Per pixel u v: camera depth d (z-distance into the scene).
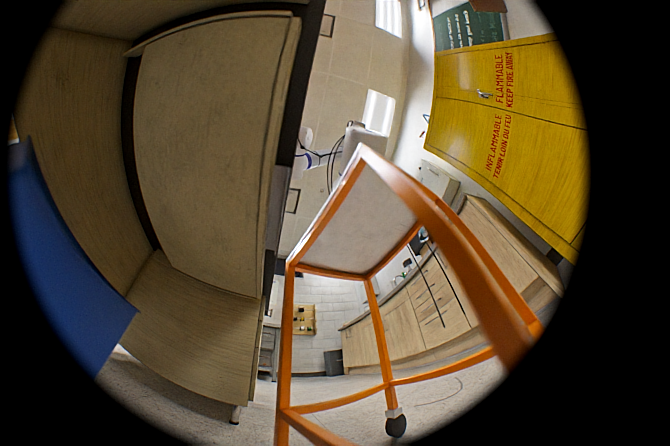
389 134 2.468
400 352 0.443
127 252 0.358
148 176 0.334
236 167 0.321
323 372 0.900
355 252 0.499
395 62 1.974
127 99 0.291
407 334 0.540
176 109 0.271
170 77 0.239
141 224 0.512
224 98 0.269
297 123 0.350
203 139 0.299
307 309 2.144
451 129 0.868
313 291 2.556
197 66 0.238
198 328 0.330
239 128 0.292
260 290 0.502
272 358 1.096
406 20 1.513
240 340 0.352
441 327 0.317
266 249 0.494
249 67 0.248
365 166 0.384
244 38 0.222
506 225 0.275
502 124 0.311
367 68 2.079
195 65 0.236
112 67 0.162
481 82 0.413
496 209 0.491
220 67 0.244
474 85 0.498
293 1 0.220
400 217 0.445
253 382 0.167
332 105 2.347
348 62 2.064
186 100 0.265
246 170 0.323
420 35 1.356
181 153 0.309
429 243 1.172
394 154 2.521
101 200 0.243
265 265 0.530
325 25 1.810
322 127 2.480
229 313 0.467
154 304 0.312
